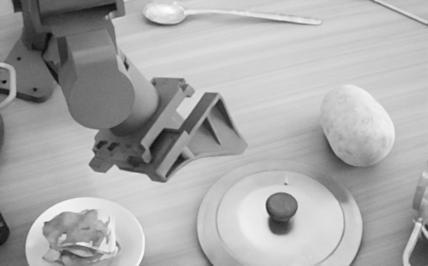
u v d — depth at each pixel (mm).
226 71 1332
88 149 1250
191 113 1032
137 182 1220
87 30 939
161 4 1402
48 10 946
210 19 1391
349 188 1218
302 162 1241
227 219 1166
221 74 1329
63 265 1133
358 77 1329
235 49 1357
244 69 1335
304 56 1351
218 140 1054
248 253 1138
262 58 1347
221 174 1229
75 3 948
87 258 1112
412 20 1395
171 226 1182
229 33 1375
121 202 1202
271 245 1141
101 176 1225
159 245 1165
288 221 1160
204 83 1319
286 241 1145
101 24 947
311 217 1165
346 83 1322
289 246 1141
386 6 1412
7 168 1230
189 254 1158
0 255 1153
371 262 1154
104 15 957
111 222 1133
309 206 1175
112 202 1176
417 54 1356
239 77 1326
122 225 1165
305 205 1175
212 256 1145
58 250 1134
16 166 1233
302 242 1144
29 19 1302
